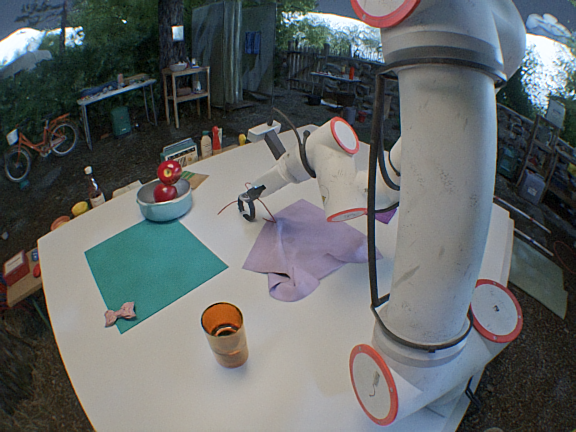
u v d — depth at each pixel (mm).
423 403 238
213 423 355
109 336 456
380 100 224
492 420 761
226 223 776
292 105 4552
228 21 3046
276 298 578
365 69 4321
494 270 649
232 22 3019
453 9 122
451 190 181
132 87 2993
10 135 1936
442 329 217
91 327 462
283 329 521
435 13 131
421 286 217
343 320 541
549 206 2498
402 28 156
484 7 117
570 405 531
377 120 231
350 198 477
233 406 386
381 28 178
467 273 198
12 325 922
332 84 4954
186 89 3342
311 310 560
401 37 160
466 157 169
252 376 436
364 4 182
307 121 3832
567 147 2202
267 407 389
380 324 260
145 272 605
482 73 146
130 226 742
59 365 892
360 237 750
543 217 2250
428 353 220
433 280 208
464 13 121
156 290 566
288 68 5481
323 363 463
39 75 2203
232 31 3102
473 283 207
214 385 414
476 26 123
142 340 465
